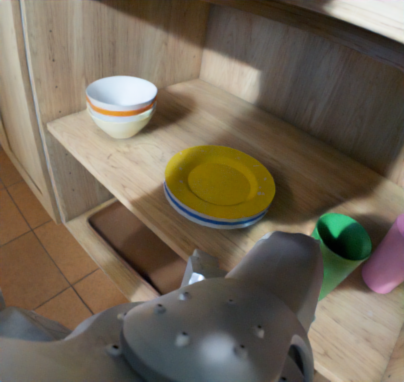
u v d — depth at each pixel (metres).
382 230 0.530
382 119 0.629
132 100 0.651
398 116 0.600
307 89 0.730
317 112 0.739
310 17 0.168
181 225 0.470
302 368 0.085
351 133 0.699
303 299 0.103
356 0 0.100
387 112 0.614
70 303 0.833
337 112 0.701
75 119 0.663
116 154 0.584
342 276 0.339
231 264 0.427
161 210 0.488
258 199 0.484
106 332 0.057
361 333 0.363
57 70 0.588
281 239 0.142
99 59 0.652
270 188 0.509
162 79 0.846
